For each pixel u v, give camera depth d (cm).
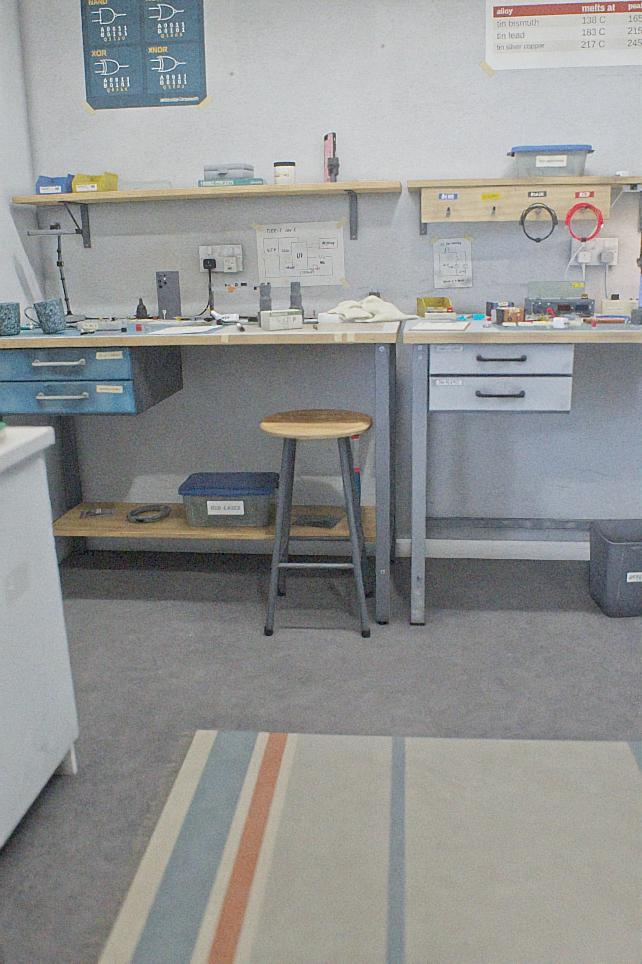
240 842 156.8
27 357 237.4
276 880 146.8
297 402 292.3
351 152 266.4
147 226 281.0
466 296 275.0
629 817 160.2
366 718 198.9
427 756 182.6
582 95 253.2
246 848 155.1
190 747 187.9
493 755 182.2
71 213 270.5
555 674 216.8
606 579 246.3
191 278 284.3
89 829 161.4
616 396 278.3
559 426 283.5
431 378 225.8
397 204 269.3
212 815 164.7
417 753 183.8
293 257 278.0
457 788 171.2
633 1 243.7
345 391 289.1
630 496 287.4
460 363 223.7
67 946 132.9
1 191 259.2
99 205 280.9
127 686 216.0
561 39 249.3
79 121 273.6
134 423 301.8
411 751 184.6
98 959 130.3
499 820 161.0
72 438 298.9
